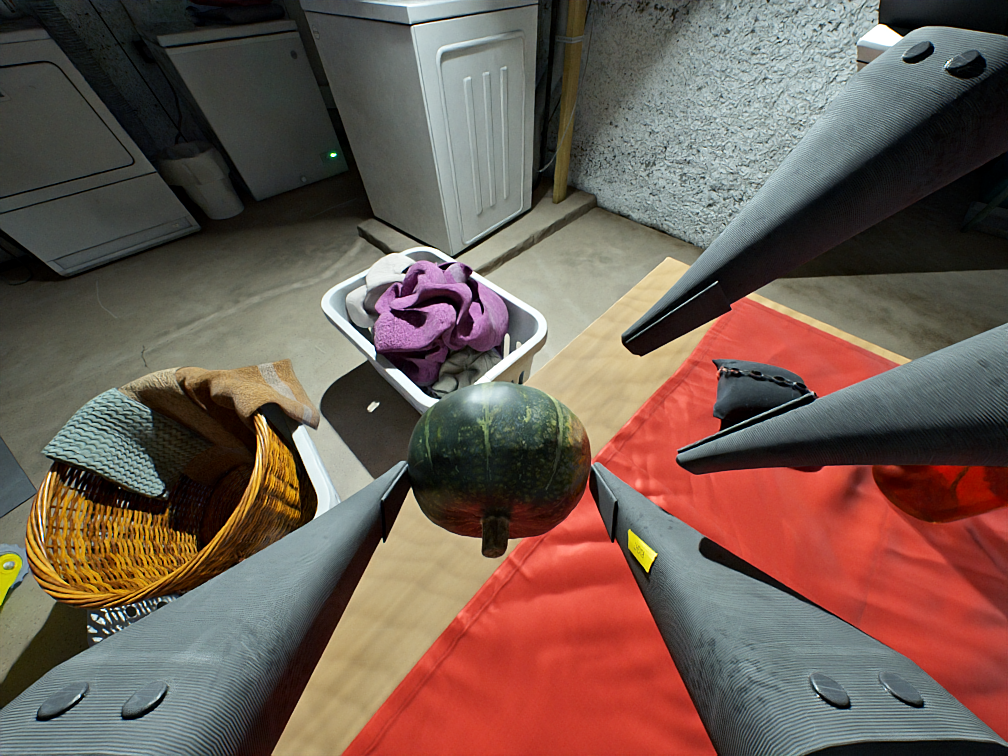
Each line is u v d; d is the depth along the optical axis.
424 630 0.216
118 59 2.154
